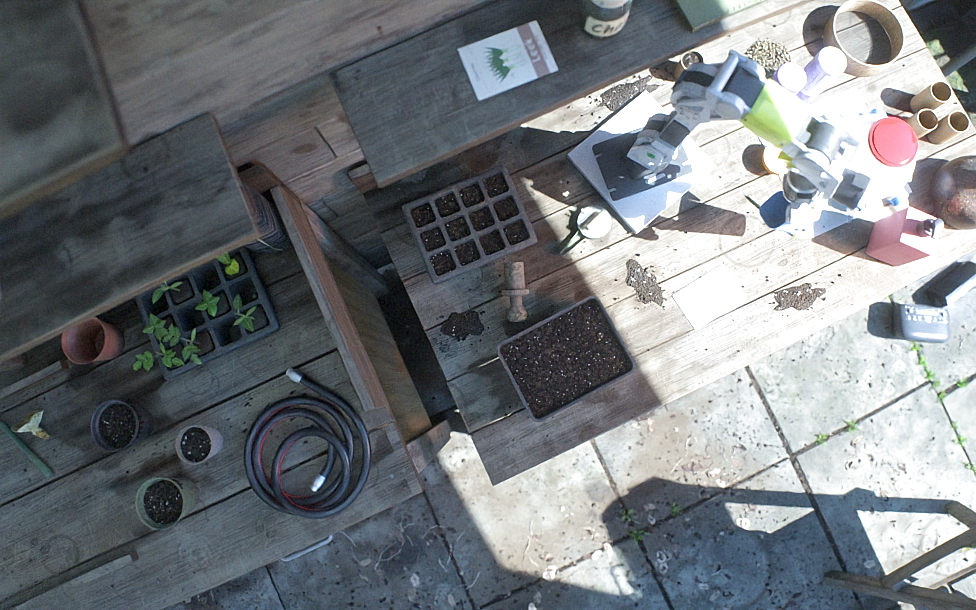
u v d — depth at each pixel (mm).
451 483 2015
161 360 1121
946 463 2019
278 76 868
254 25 749
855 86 1350
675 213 1311
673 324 1280
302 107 968
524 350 1231
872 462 2021
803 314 1282
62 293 823
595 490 2012
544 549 1987
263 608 1964
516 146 1330
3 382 1165
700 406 2045
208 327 1128
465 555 1985
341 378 1167
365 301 1745
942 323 1991
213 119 860
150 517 1065
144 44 684
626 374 1216
